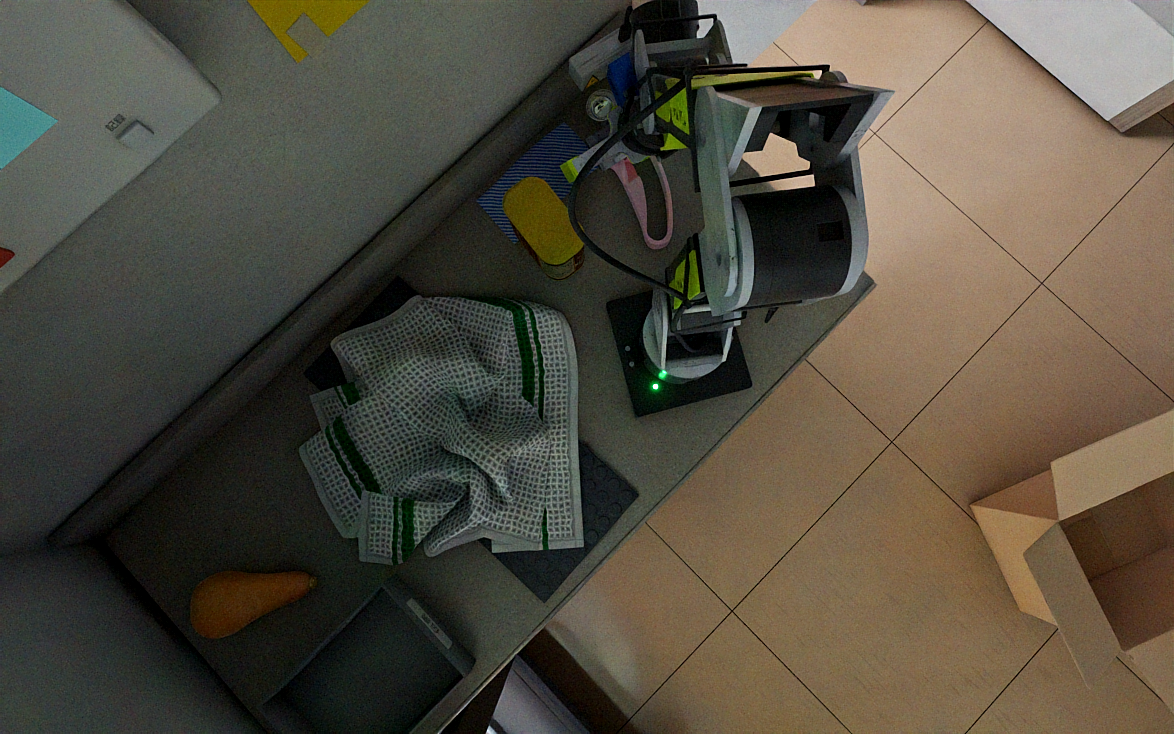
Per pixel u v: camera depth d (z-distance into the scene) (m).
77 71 0.276
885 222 1.558
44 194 0.307
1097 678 1.107
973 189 1.567
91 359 0.475
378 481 0.673
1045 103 1.596
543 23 0.591
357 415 0.655
